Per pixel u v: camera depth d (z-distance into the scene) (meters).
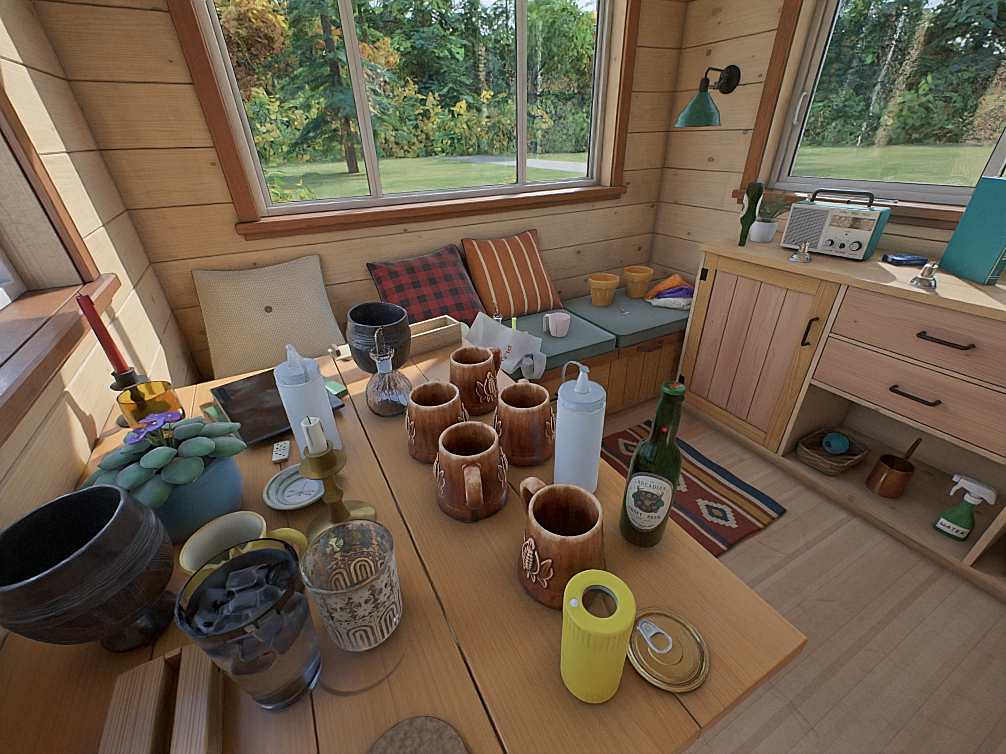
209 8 1.339
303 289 1.591
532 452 0.669
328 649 0.447
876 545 1.424
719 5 1.852
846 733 0.993
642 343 1.867
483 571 0.521
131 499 0.419
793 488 1.651
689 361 1.945
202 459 0.562
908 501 1.468
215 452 0.549
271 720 0.395
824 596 1.275
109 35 1.200
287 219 1.557
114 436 0.778
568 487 0.498
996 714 1.021
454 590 0.500
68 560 0.360
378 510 0.609
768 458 1.780
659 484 0.484
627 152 2.154
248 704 0.406
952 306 1.127
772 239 1.748
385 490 0.643
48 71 1.082
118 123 1.278
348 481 0.661
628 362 1.908
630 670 0.423
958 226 1.301
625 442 1.906
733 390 1.791
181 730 0.360
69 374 0.749
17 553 0.411
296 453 0.723
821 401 1.628
